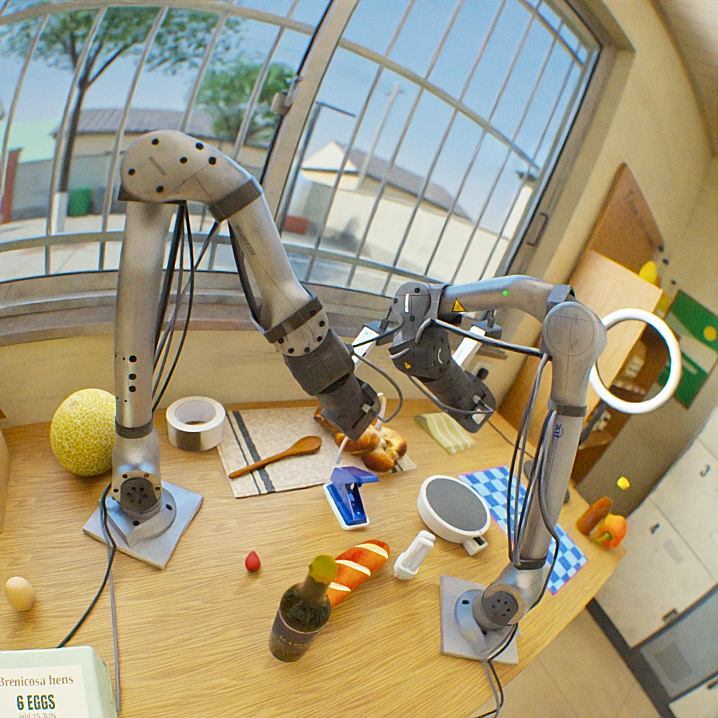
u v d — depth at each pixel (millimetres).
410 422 957
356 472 598
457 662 477
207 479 591
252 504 585
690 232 1105
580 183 745
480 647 474
